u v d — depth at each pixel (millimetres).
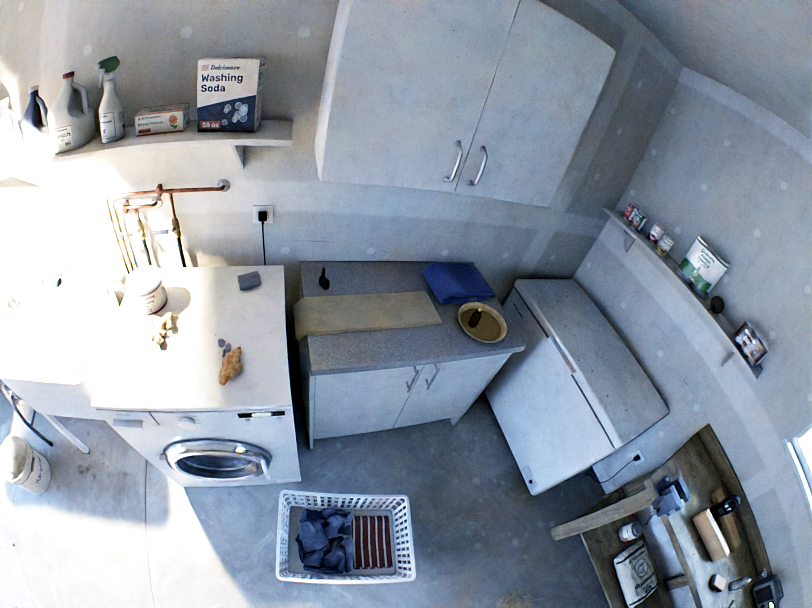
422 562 1347
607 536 1355
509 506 1668
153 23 581
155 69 699
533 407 1752
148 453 938
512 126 931
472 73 778
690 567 658
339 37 673
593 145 1429
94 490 1031
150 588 811
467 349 1314
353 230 1441
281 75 890
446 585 1263
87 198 875
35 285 961
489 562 1388
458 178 1028
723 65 724
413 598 1186
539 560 1413
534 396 1749
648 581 1035
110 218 950
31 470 738
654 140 1458
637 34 975
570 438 1467
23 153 531
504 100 859
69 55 477
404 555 1361
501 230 1696
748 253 1003
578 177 1564
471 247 1725
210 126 794
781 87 446
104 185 881
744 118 863
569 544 1498
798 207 682
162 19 587
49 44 388
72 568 624
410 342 1271
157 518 1110
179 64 727
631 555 1184
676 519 843
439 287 1486
